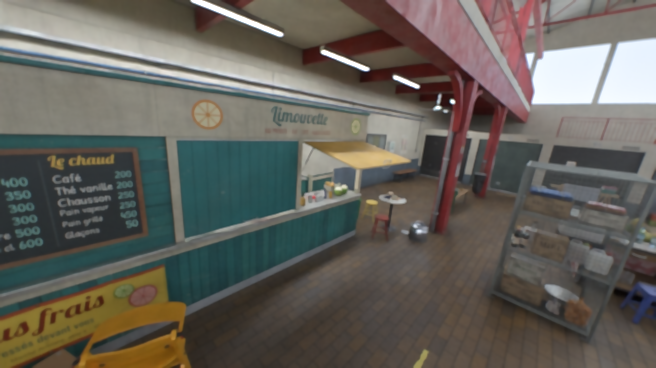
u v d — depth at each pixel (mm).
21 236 1607
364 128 4224
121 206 1966
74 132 1663
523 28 7207
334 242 4355
